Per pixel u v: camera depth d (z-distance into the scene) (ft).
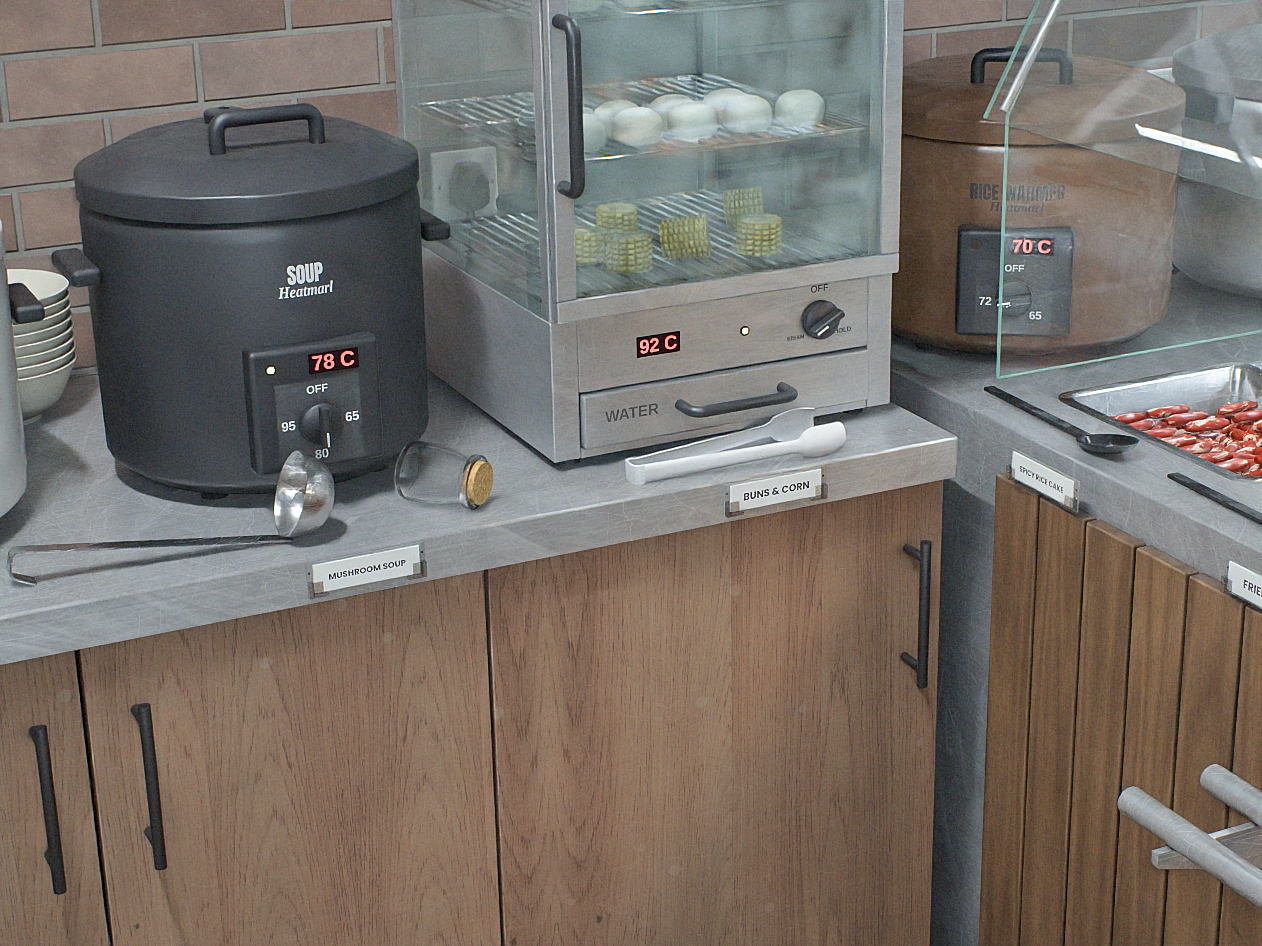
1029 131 7.487
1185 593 7.026
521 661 7.369
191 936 7.144
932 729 8.229
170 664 6.827
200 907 7.127
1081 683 7.615
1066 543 7.557
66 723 6.737
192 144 7.197
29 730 6.682
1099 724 7.558
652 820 7.799
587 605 7.415
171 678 6.842
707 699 7.744
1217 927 7.165
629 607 7.489
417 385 7.512
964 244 8.297
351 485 7.454
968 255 8.309
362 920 7.406
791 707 7.914
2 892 6.814
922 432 7.841
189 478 7.218
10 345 6.998
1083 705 7.626
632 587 7.471
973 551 8.227
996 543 7.950
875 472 7.681
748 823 7.988
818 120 7.759
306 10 8.682
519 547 7.159
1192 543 7.045
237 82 8.650
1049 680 7.789
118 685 6.773
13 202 8.417
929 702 8.183
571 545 7.241
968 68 8.713
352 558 6.892
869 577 7.890
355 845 7.307
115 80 8.445
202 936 7.162
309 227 6.970
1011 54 7.689
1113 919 7.705
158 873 7.025
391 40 8.868
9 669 6.607
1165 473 7.403
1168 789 7.266
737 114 7.621
